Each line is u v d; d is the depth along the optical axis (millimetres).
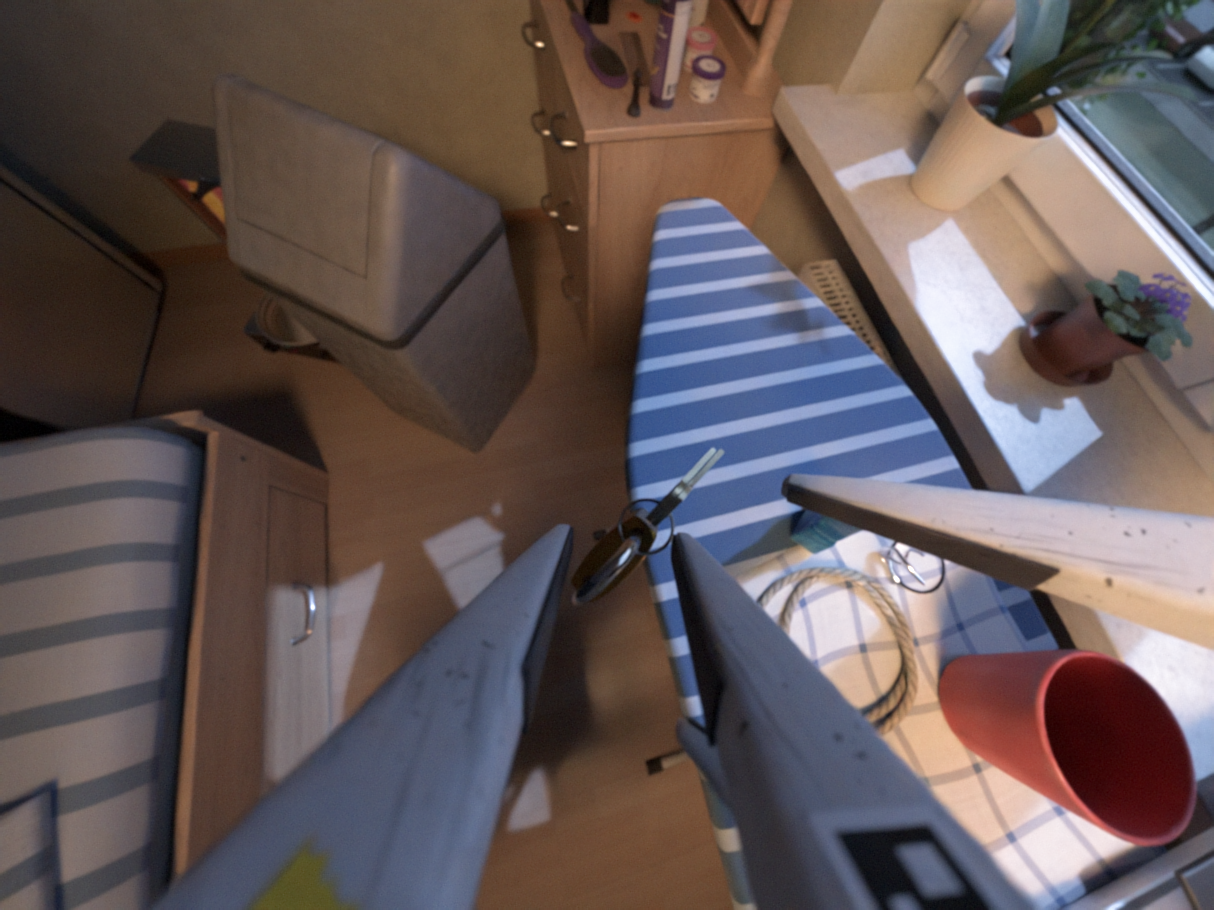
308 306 705
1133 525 88
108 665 577
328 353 1266
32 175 1096
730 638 75
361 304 652
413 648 1071
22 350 955
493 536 1192
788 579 350
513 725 60
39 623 573
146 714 595
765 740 54
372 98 1144
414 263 652
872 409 431
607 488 1275
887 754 53
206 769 660
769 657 70
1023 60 466
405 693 57
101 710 557
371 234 597
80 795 519
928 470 411
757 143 780
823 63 699
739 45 755
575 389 1390
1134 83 423
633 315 1198
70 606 585
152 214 1267
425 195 610
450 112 1226
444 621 1101
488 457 1277
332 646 1056
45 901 465
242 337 1348
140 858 547
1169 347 418
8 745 521
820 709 60
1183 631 83
